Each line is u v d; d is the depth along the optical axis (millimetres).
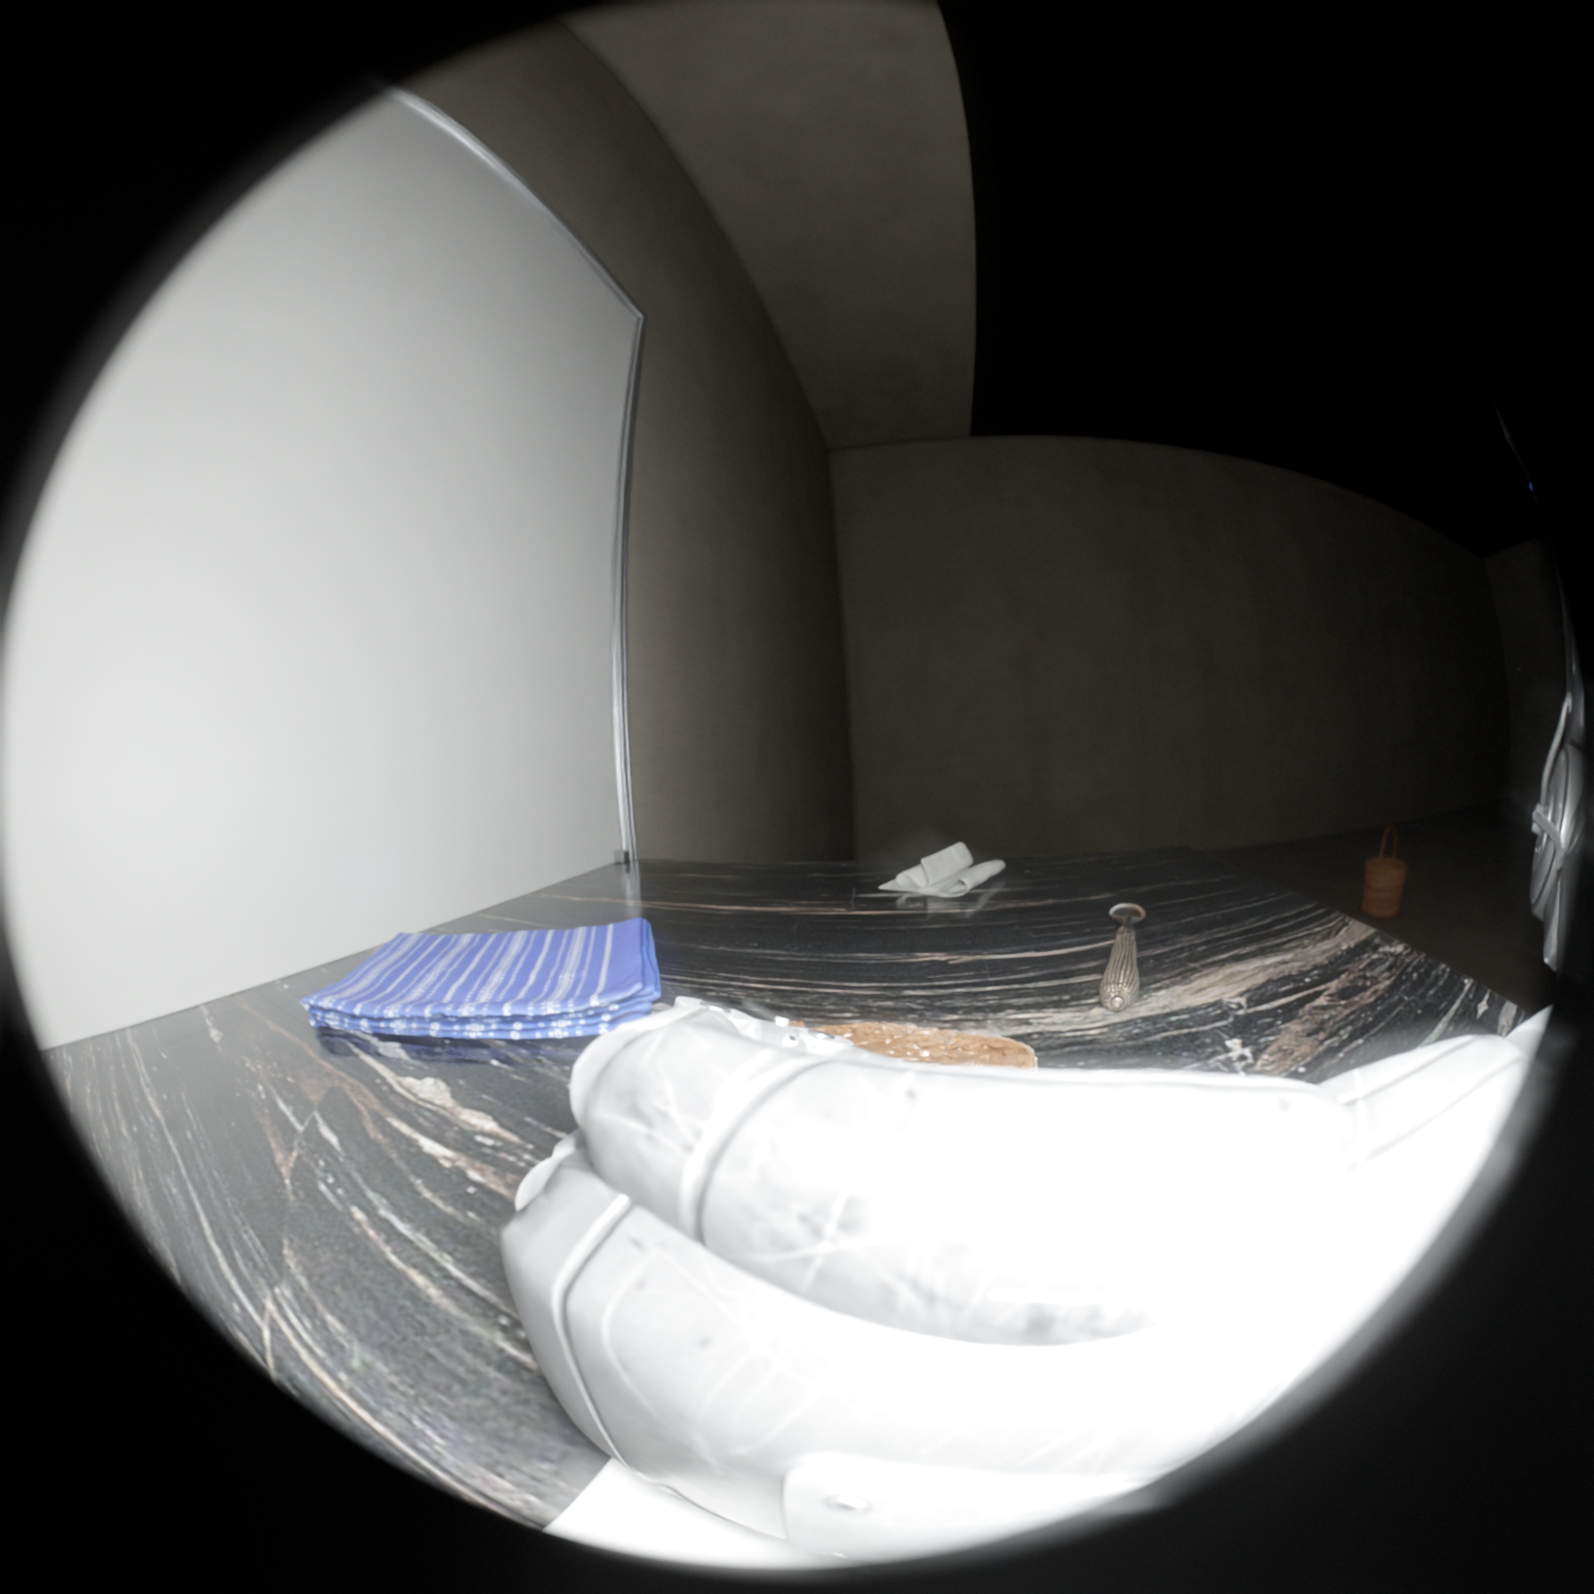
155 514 87
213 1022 129
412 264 213
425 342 290
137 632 101
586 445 613
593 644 670
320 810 280
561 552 589
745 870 632
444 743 419
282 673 241
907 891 491
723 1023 66
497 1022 217
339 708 300
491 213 264
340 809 300
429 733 401
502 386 424
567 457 575
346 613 298
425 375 310
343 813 303
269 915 220
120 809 95
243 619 198
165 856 133
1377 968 128
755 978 310
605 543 687
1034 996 245
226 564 171
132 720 106
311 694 271
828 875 583
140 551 84
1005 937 340
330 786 291
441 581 402
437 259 240
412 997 225
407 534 350
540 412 503
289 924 237
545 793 570
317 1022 179
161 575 112
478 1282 67
